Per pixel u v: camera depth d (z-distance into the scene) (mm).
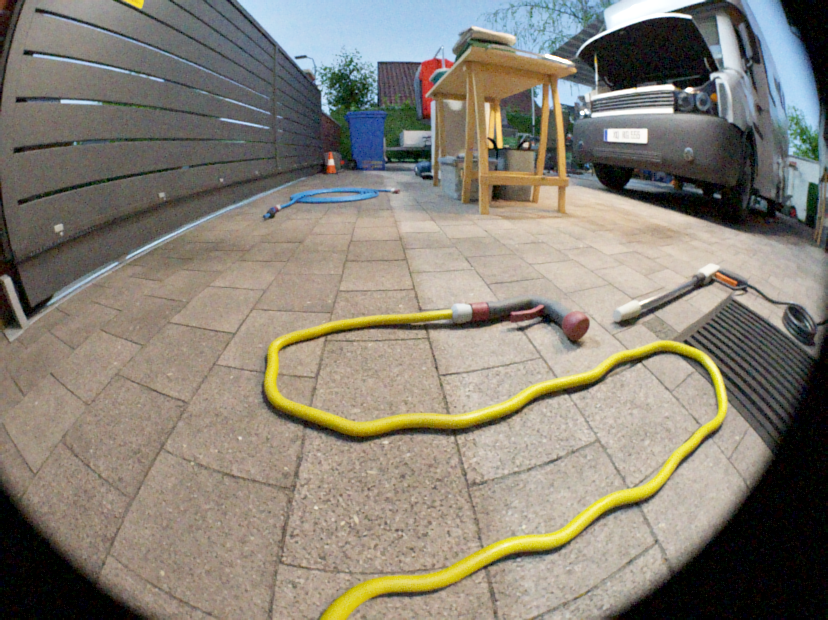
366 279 598
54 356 186
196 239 894
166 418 195
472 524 113
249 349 354
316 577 66
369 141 4573
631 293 412
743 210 667
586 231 873
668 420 121
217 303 475
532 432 198
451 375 308
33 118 227
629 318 331
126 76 556
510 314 420
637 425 144
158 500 91
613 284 466
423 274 615
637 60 1448
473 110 1261
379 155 4658
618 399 194
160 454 145
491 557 70
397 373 319
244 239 894
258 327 412
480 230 944
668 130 1064
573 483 119
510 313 415
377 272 633
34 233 271
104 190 544
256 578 52
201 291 517
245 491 140
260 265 674
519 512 112
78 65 334
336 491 157
